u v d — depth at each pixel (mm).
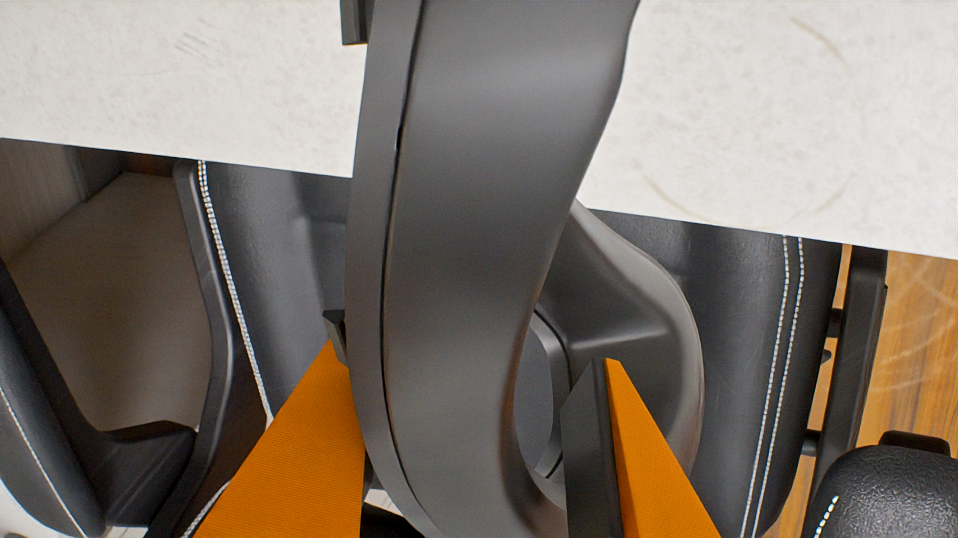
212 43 507
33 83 572
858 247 678
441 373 100
